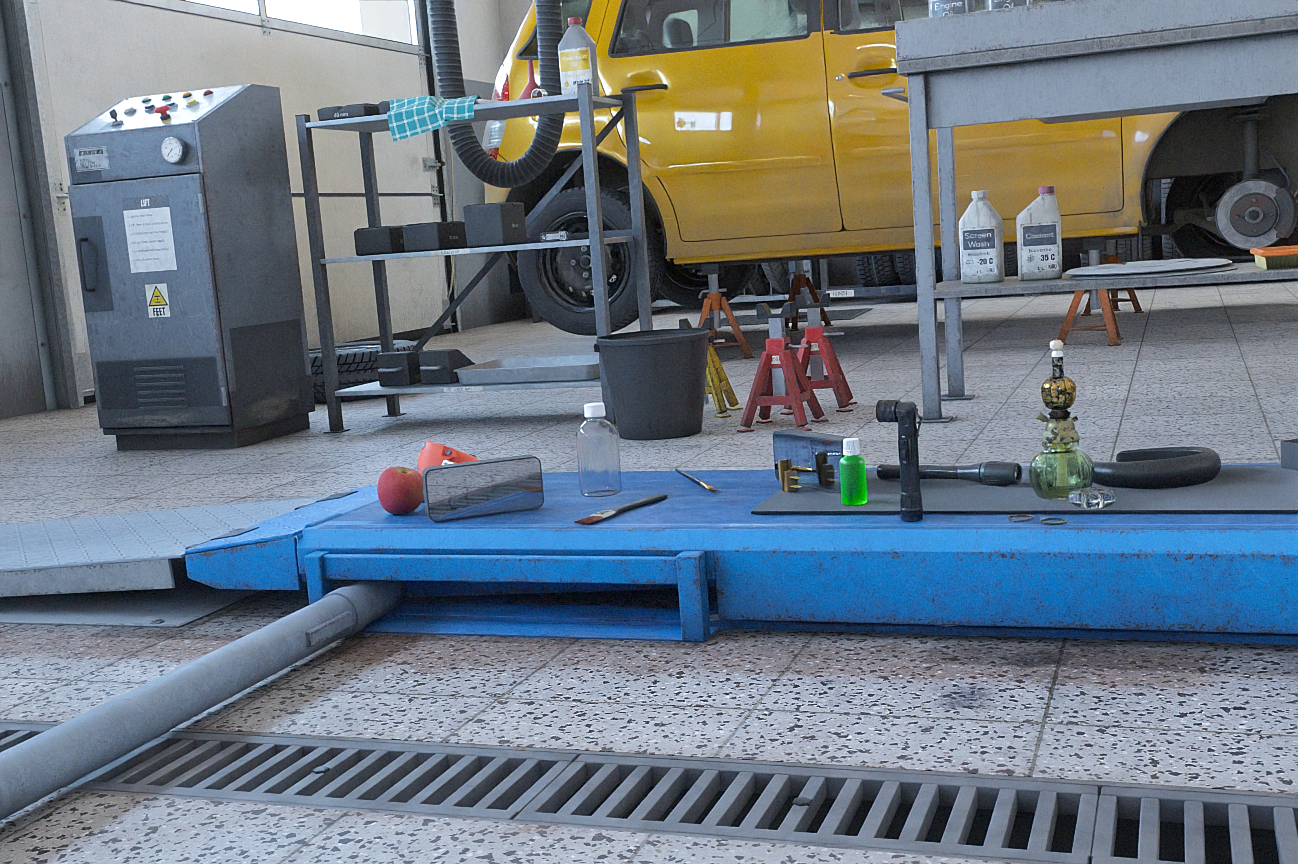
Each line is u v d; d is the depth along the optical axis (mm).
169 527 2405
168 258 3936
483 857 1227
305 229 7065
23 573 2199
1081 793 1271
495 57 9210
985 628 1746
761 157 5288
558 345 6918
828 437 1988
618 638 1846
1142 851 1152
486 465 2023
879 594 1749
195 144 3869
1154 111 3542
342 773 1489
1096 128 4890
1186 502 1759
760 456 3204
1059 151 4945
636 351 3512
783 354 3576
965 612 1717
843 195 5222
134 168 3946
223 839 1308
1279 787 1252
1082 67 3298
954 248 3845
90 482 3571
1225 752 1337
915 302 8124
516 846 1244
